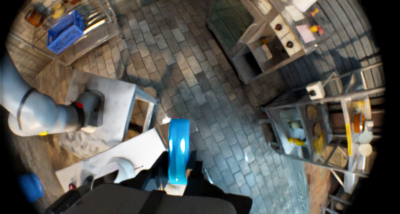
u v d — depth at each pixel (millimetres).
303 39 467
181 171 111
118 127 534
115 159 320
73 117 363
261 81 1358
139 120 1170
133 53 1268
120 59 1243
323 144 705
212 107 1256
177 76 1271
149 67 1259
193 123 1215
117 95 556
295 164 1243
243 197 68
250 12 655
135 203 53
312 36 485
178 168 112
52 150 973
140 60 1262
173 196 62
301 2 472
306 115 729
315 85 547
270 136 1268
